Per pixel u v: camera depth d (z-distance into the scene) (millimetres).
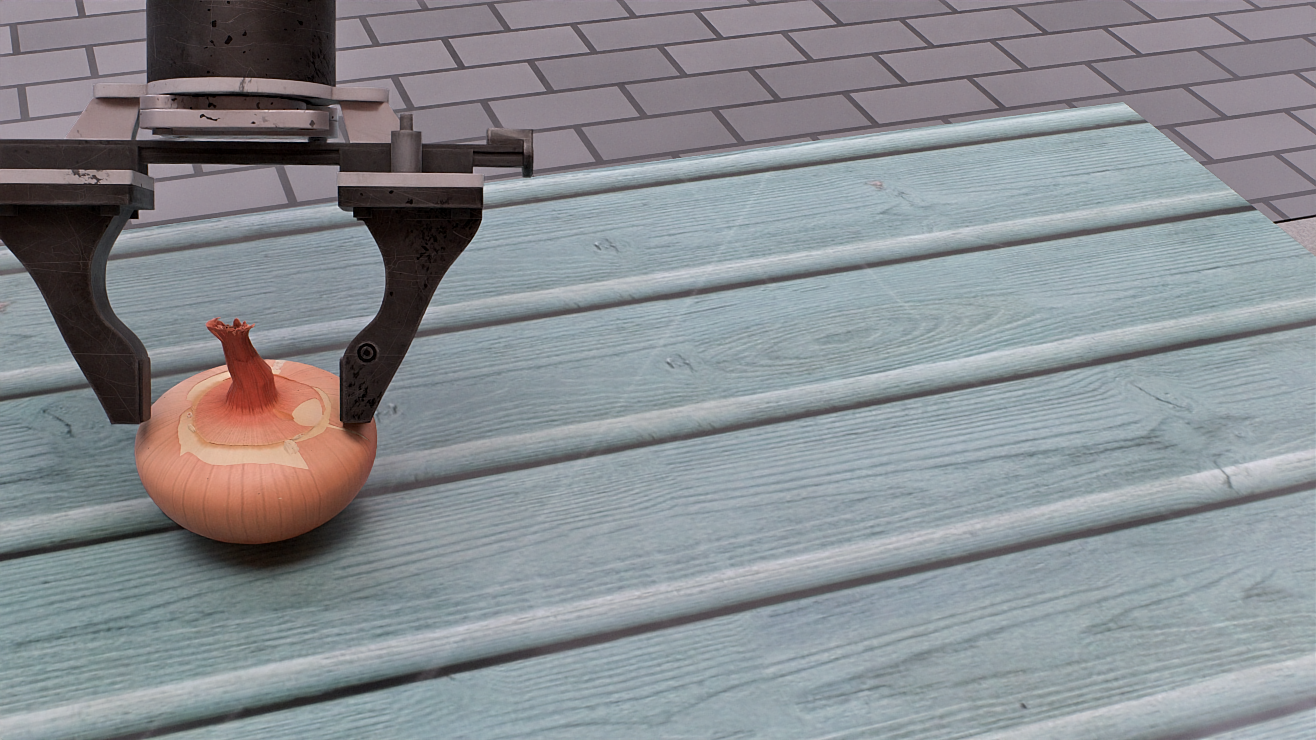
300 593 520
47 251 502
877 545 549
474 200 509
